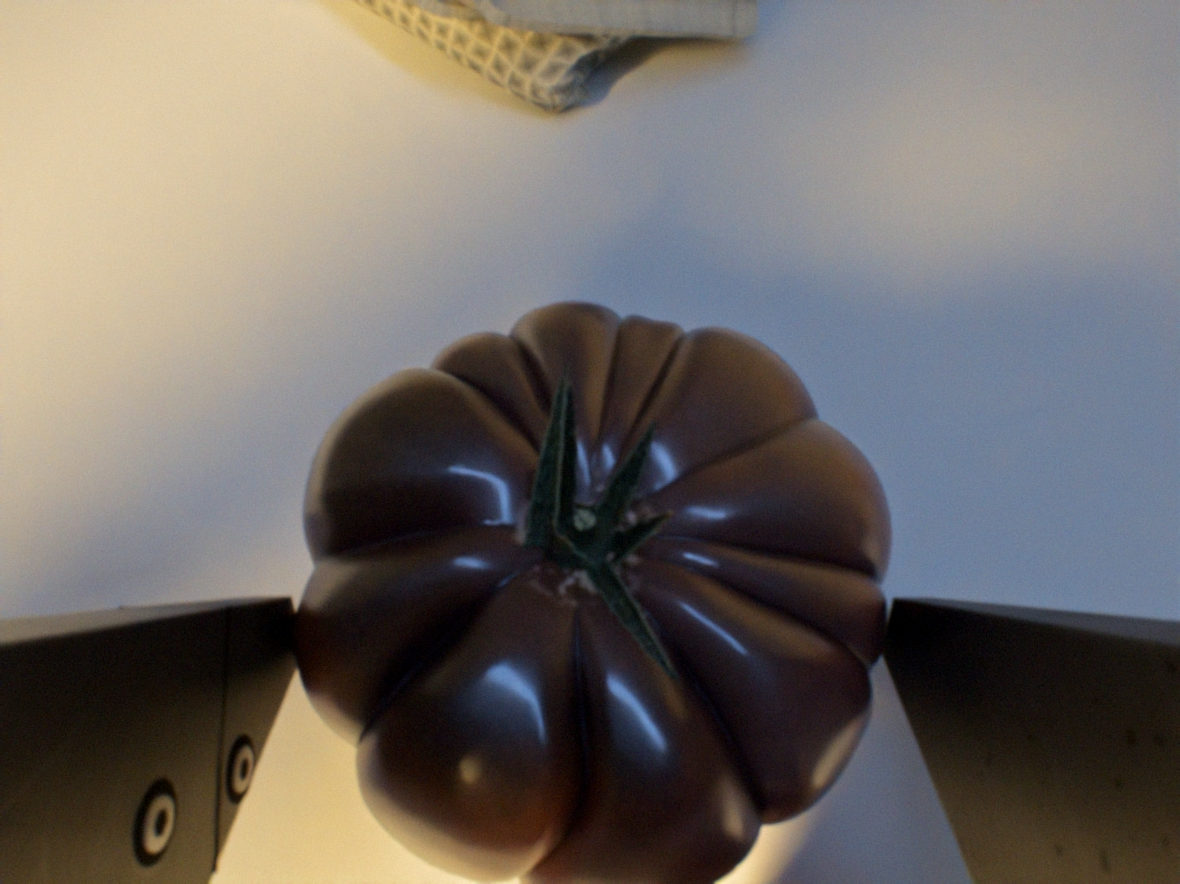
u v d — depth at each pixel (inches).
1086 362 6.91
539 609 4.17
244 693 4.14
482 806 3.91
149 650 3.24
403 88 8.03
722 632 4.10
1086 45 8.26
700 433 4.52
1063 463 6.57
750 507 4.35
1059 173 7.65
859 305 7.11
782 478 4.44
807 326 7.04
